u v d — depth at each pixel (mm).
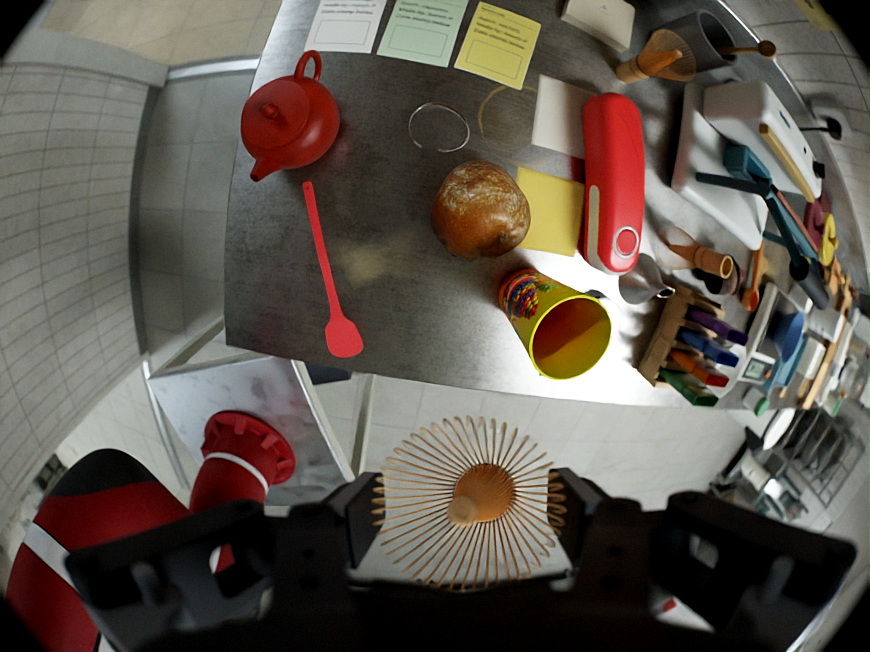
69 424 645
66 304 642
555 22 232
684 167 279
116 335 993
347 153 291
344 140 285
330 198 308
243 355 510
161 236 1059
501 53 252
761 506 1674
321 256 330
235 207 299
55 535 78
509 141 296
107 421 1447
